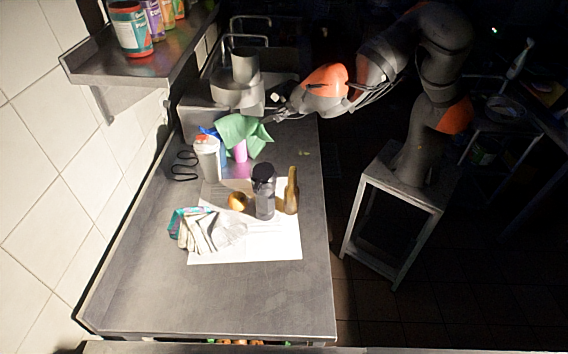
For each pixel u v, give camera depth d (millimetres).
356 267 1991
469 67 4393
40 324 688
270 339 864
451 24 839
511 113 1826
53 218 715
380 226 1935
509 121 1722
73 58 744
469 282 1940
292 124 1616
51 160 704
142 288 935
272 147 1466
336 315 1760
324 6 3304
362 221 2085
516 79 2108
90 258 858
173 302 907
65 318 767
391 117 3342
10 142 598
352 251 1911
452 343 1671
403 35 887
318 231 1113
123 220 1026
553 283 1952
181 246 1038
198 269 988
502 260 2064
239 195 1132
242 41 2465
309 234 1102
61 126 730
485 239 2187
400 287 1899
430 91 1097
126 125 1025
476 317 1778
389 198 2452
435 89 1073
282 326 867
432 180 1406
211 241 1037
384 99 3629
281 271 992
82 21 791
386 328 1718
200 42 1831
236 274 979
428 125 1264
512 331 1728
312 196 1240
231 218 1119
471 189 2277
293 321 878
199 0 1245
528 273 1998
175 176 1299
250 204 1196
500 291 1900
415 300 1841
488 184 2610
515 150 2455
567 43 5132
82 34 793
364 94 930
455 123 1156
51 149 702
